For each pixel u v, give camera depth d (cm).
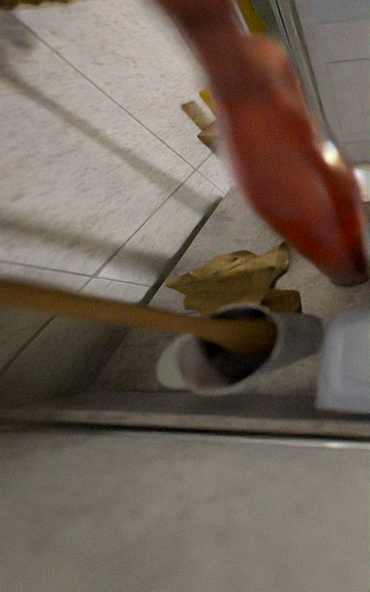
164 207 37.8
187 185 42.4
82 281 27.2
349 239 15.0
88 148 28.0
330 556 8.4
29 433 17.5
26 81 23.2
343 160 10.2
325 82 133.1
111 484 12.0
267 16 133.4
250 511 10.4
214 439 17.0
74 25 26.9
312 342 21.7
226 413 17.7
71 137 26.5
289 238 13.4
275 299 28.4
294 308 27.9
